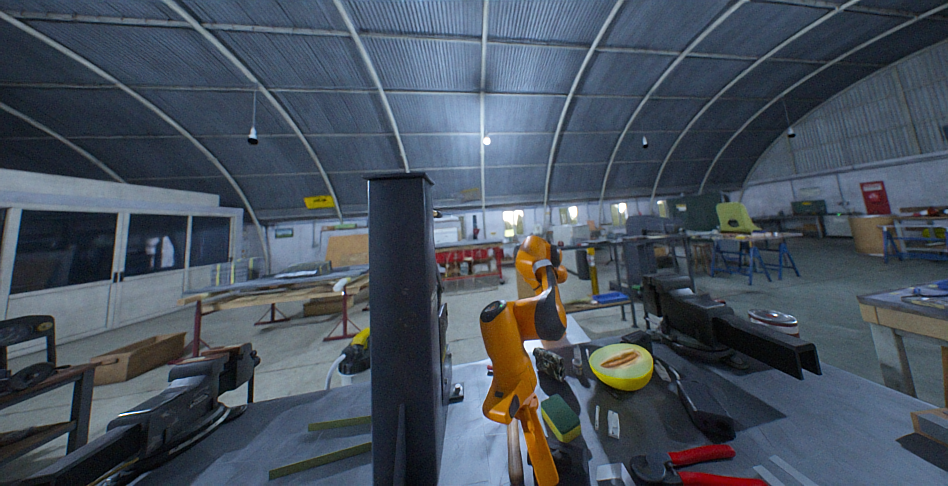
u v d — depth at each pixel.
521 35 4.157
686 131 7.107
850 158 6.698
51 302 3.186
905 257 4.114
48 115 4.353
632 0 3.739
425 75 4.693
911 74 5.708
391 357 0.366
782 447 0.448
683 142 7.636
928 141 5.559
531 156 6.995
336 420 0.578
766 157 8.536
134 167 5.322
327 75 4.438
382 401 0.357
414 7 3.531
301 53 4.023
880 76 6.139
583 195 8.102
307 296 2.839
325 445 0.530
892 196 6.023
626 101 6.038
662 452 0.456
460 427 0.549
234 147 5.399
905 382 0.998
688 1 3.845
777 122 7.655
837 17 4.441
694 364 0.705
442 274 4.808
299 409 0.649
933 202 5.495
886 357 1.039
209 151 5.363
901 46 5.418
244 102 4.681
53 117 4.398
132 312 3.928
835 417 0.500
